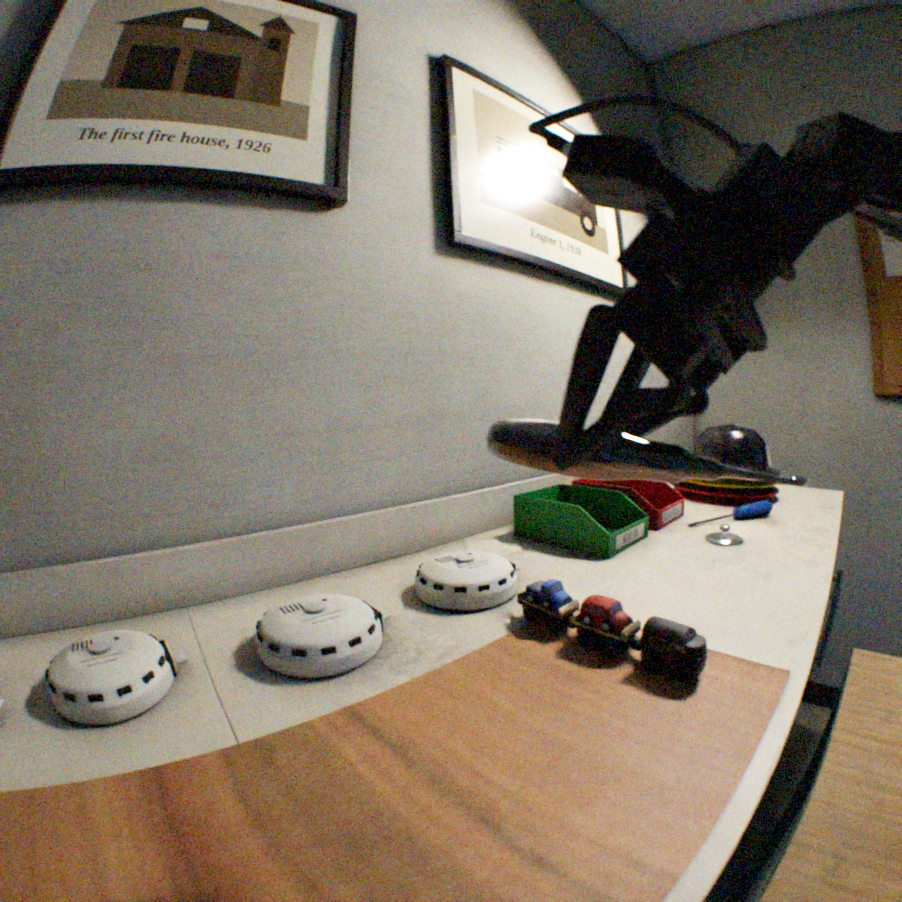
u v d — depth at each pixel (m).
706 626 0.398
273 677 0.357
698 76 1.178
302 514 0.608
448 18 0.684
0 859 0.086
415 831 0.195
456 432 0.778
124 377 0.441
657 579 0.538
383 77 0.613
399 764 0.254
